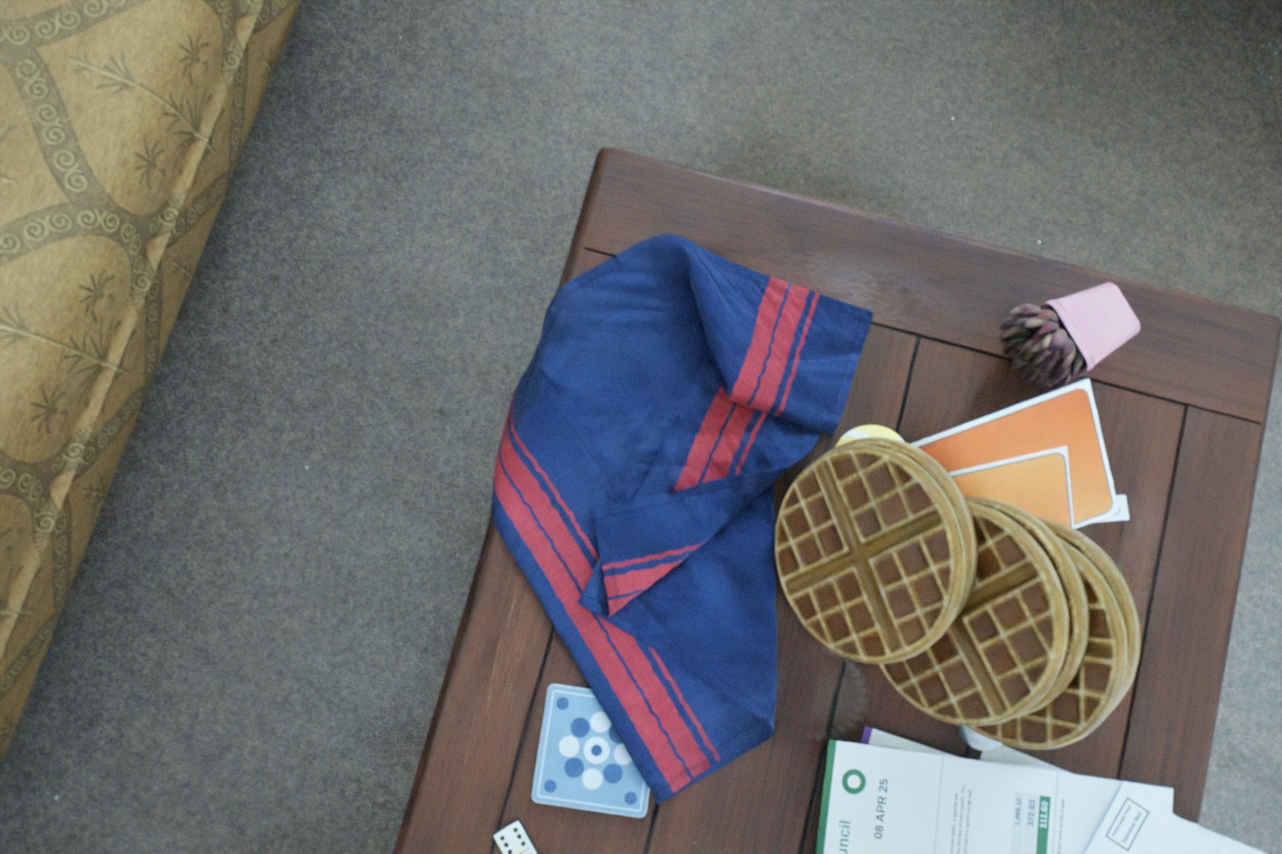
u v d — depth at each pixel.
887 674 0.828
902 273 0.934
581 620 0.878
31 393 0.994
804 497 0.843
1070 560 0.742
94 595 1.327
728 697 0.869
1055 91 1.448
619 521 0.889
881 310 0.928
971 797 0.846
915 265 0.936
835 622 0.822
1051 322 0.851
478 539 1.341
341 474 1.354
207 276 1.399
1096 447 0.856
